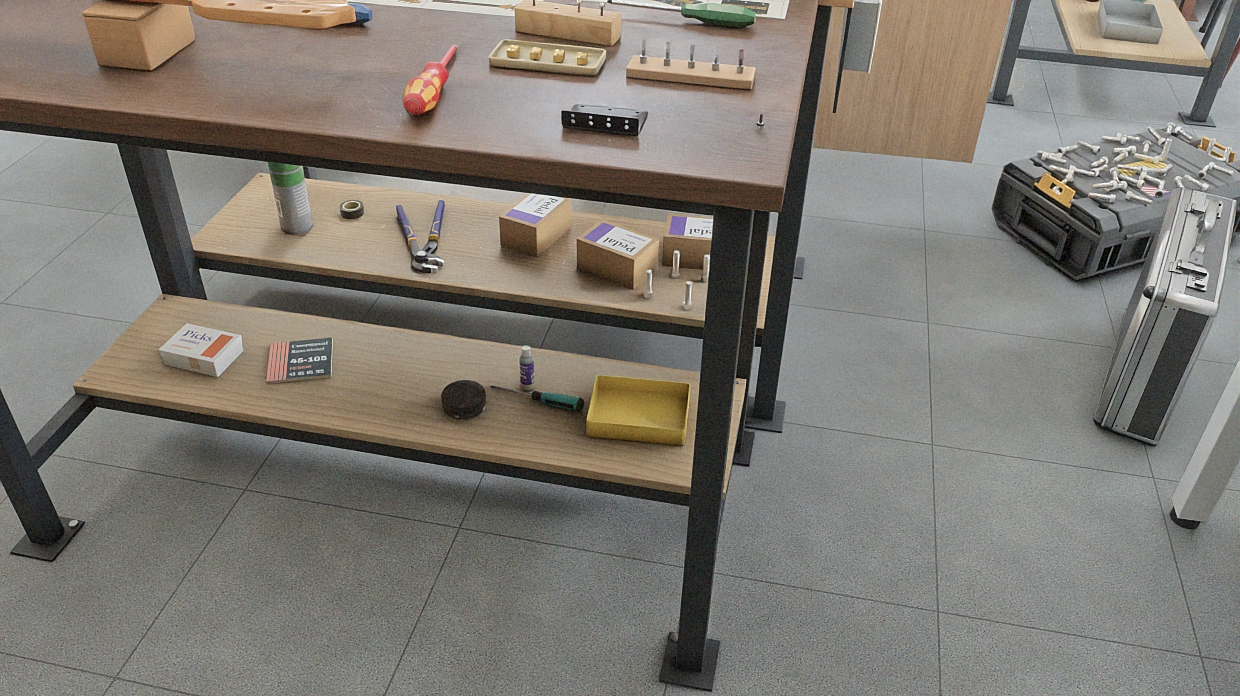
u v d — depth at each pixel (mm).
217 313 1937
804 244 2518
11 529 1755
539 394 1743
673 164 1027
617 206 2647
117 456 1900
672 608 1650
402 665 1558
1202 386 2113
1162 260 1881
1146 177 2417
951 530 1791
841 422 2008
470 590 1672
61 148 2852
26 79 1165
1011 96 3216
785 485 1871
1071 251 2412
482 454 1655
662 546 1752
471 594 1666
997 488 1873
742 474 1891
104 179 2717
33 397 2025
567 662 1567
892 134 2525
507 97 1144
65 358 2123
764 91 1169
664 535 1772
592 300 1990
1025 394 2084
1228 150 2527
